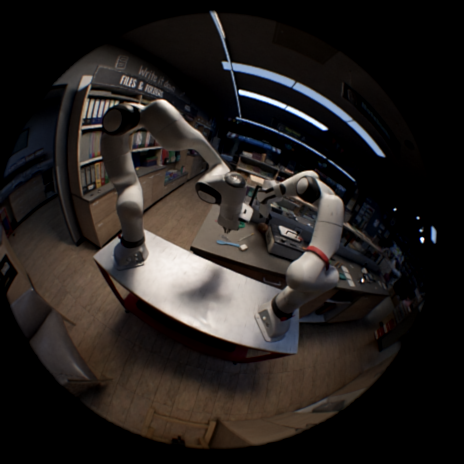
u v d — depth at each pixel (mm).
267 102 2299
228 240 925
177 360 822
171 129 305
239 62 922
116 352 661
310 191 407
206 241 861
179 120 305
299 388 563
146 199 2246
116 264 582
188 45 535
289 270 397
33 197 1041
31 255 680
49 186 1723
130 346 776
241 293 672
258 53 589
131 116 231
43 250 911
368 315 1358
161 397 450
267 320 514
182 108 2116
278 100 1943
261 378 751
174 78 1563
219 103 3486
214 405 474
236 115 4708
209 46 576
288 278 389
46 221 1274
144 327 987
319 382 550
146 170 2041
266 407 425
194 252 847
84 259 1253
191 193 3629
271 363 899
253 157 2629
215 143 6898
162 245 799
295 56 393
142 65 740
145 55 578
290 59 493
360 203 3071
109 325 842
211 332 474
